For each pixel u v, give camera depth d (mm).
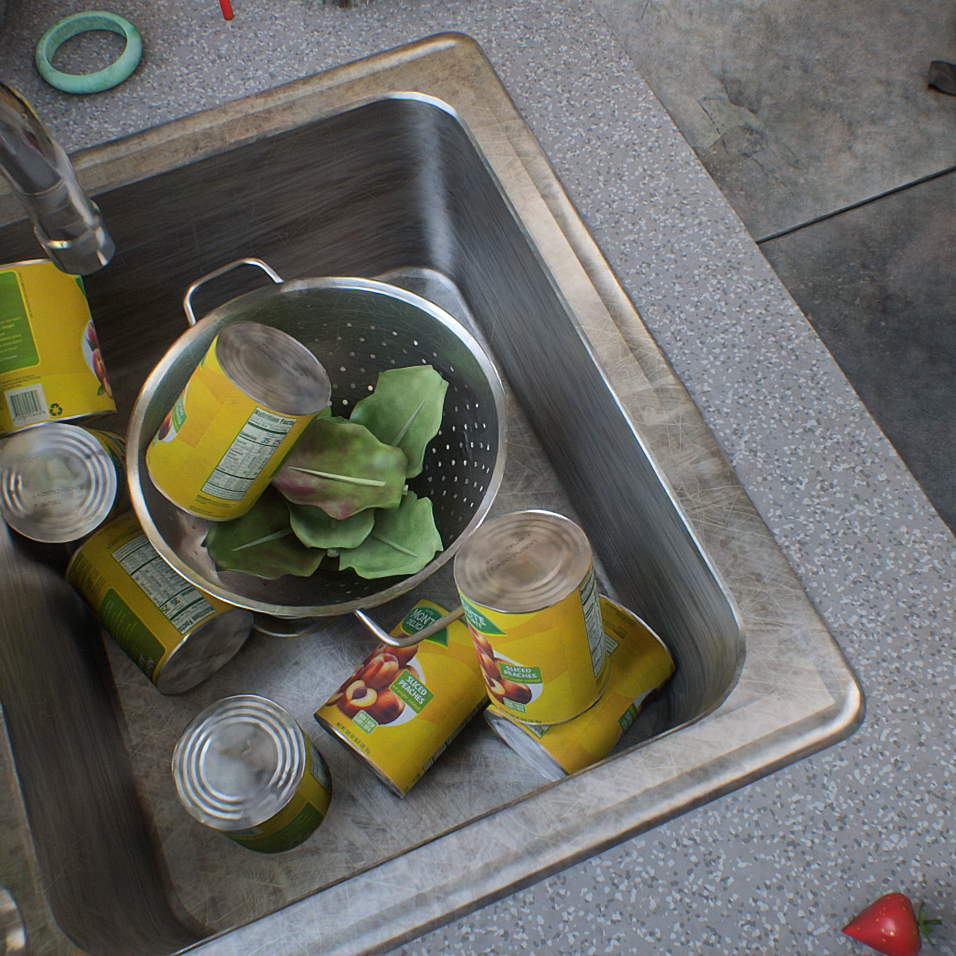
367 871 522
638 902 515
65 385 686
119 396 841
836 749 544
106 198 716
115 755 700
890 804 532
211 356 630
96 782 649
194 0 786
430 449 777
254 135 726
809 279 1771
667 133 722
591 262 672
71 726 647
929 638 568
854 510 600
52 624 689
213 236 780
